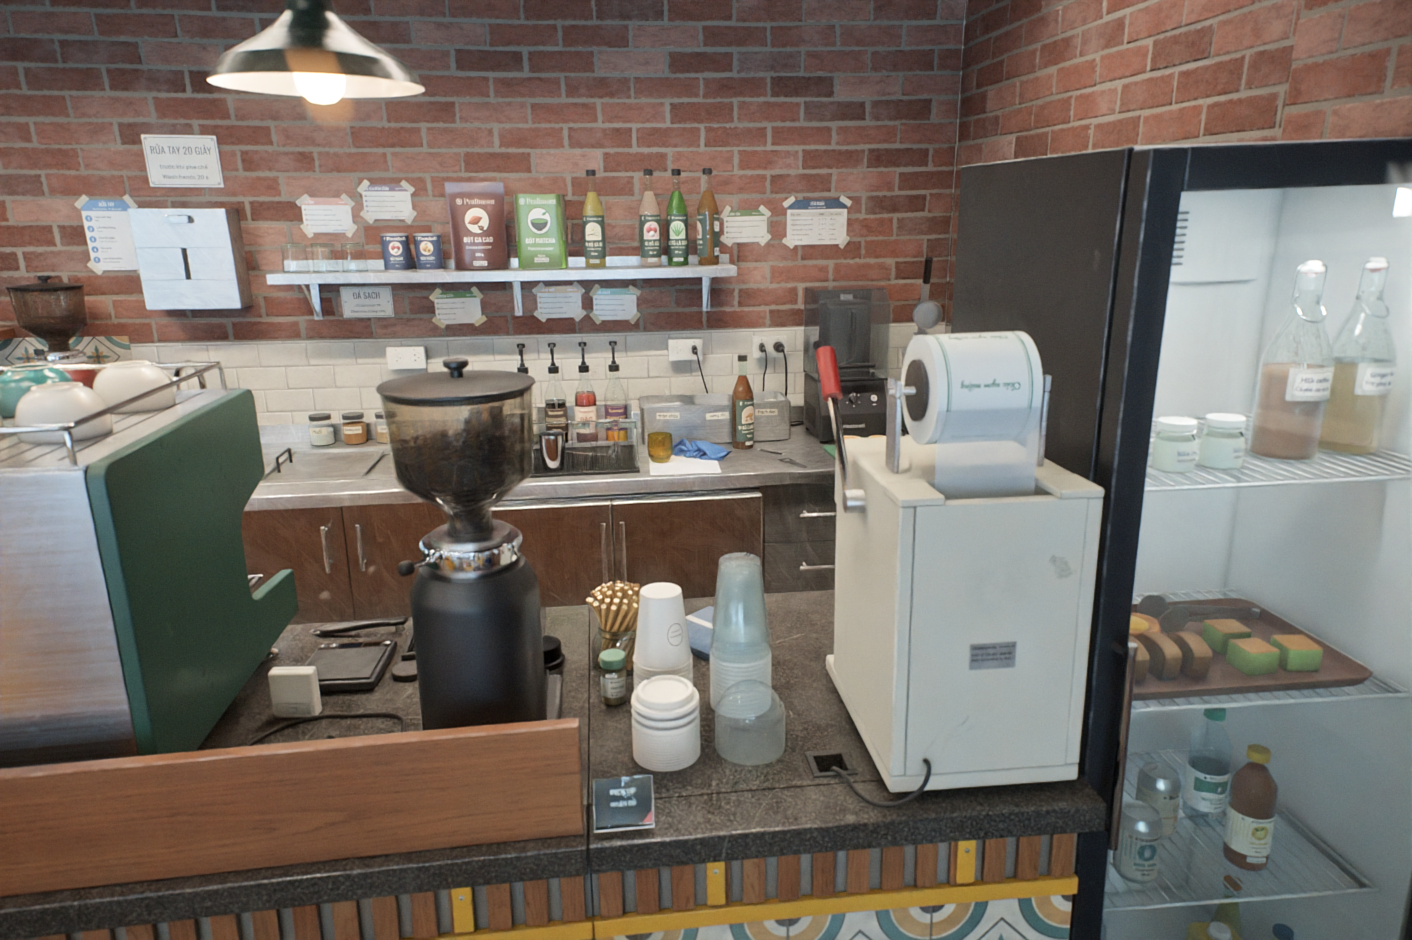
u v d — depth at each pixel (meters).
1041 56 2.685
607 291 3.298
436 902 1.235
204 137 3.035
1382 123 1.573
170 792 1.108
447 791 1.149
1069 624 1.196
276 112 3.042
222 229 3.005
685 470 2.864
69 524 1.093
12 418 1.330
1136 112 2.245
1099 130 2.401
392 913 1.220
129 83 2.978
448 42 3.043
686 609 1.833
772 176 3.262
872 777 1.294
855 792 1.246
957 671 1.196
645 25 3.096
